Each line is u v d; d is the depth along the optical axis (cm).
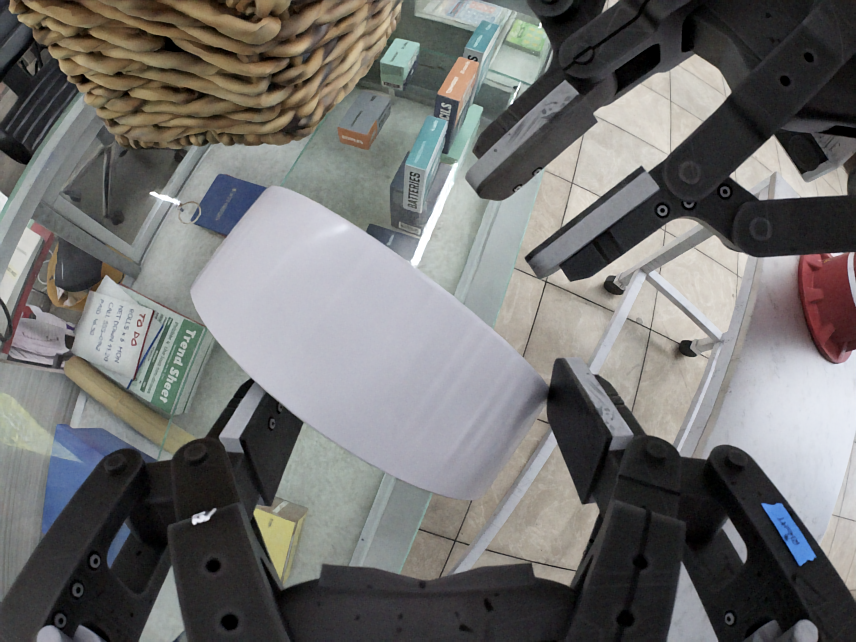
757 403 37.2
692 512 6.0
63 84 62.8
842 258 36.2
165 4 12.6
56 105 60.8
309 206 8.7
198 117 22.5
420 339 8.2
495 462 10.4
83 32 12.6
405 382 8.1
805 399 38.1
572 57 7.0
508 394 9.4
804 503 34.9
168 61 16.3
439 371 8.3
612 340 88.2
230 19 14.0
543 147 8.8
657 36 5.9
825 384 39.0
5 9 41.3
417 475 8.6
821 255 42.6
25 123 59.2
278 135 25.1
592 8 7.7
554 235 8.5
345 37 22.1
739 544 33.3
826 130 5.1
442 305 8.2
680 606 31.3
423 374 8.2
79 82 16.5
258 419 7.8
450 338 8.3
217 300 8.6
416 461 8.5
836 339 38.7
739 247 6.2
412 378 8.2
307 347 7.9
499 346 8.8
